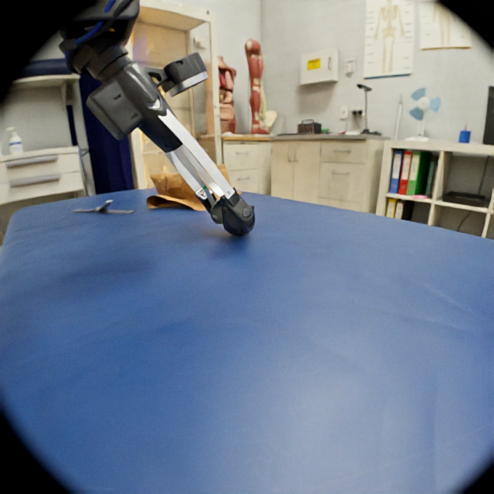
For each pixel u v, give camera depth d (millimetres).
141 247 362
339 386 151
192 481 103
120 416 131
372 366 164
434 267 300
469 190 1879
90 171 1933
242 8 2437
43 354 170
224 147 2233
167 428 126
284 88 2718
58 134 1702
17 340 182
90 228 458
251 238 397
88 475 100
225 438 122
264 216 521
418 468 104
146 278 278
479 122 1696
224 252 345
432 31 1680
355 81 2213
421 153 1773
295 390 149
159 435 122
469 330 193
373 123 2228
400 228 447
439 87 1800
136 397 143
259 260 321
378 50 1998
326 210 574
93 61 231
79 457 107
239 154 2369
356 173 1962
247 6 2468
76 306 228
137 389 148
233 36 2472
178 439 121
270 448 118
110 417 130
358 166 1936
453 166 1908
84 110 1688
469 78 1640
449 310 220
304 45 2414
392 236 405
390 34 1891
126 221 496
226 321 210
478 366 158
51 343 181
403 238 396
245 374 160
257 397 145
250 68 2319
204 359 172
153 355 175
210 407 139
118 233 424
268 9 2531
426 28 1699
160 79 292
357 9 1980
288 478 105
